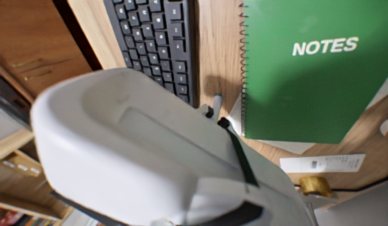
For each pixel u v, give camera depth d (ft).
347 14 0.279
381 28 0.271
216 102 0.584
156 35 0.476
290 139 0.604
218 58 0.537
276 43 0.373
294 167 0.863
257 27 0.362
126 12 0.462
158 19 0.434
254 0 0.323
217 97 0.622
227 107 0.695
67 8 3.037
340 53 0.334
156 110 0.221
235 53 0.504
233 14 0.420
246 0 0.328
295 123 0.536
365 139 0.561
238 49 0.491
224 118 0.489
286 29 0.342
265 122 0.583
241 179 0.240
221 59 0.536
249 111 0.570
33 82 2.273
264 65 0.426
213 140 0.267
